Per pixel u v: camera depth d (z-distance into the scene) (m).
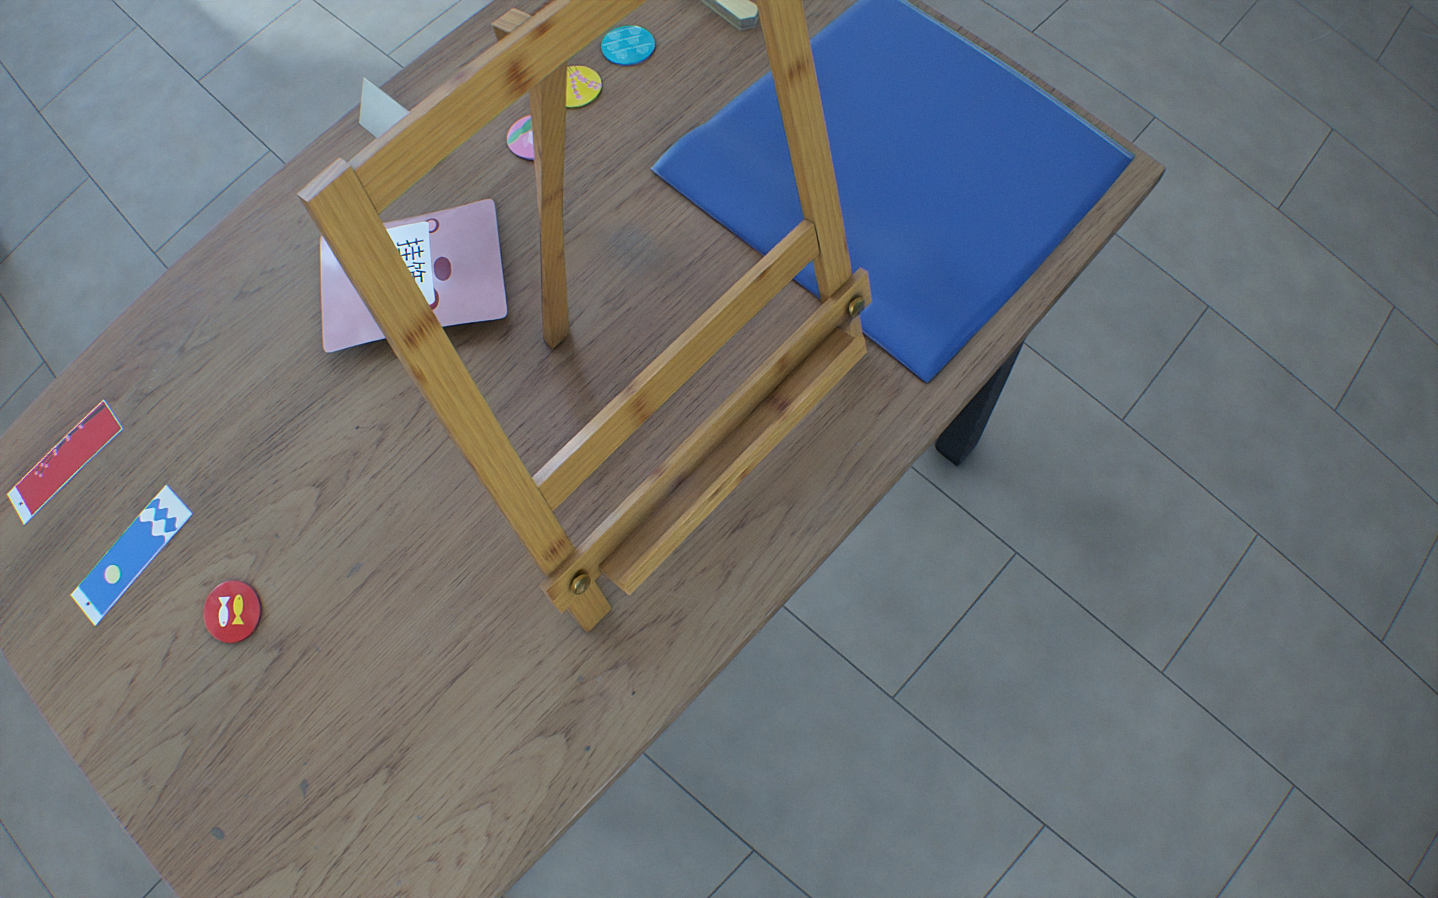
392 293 0.662
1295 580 1.805
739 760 1.697
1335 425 1.920
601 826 1.654
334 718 0.973
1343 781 1.665
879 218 1.175
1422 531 1.838
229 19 2.287
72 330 1.978
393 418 1.087
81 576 1.017
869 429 1.087
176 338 1.121
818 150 0.900
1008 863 1.632
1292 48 2.284
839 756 1.700
